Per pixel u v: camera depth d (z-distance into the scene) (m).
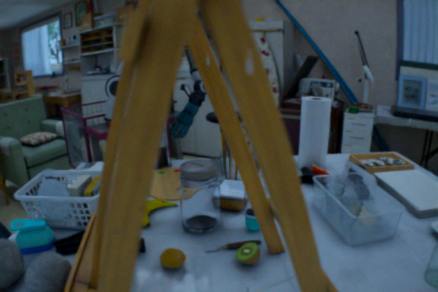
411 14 2.231
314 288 0.372
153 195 0.973
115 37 3.672
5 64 5.736
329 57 2.749
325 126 1.076
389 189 0.931
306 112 1.081
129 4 3.415
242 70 0.264
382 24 2.367
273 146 0.293
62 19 4.666
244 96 0.272
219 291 0.563
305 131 1.106
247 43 0.257
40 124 3.041
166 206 0.912
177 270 0.628
